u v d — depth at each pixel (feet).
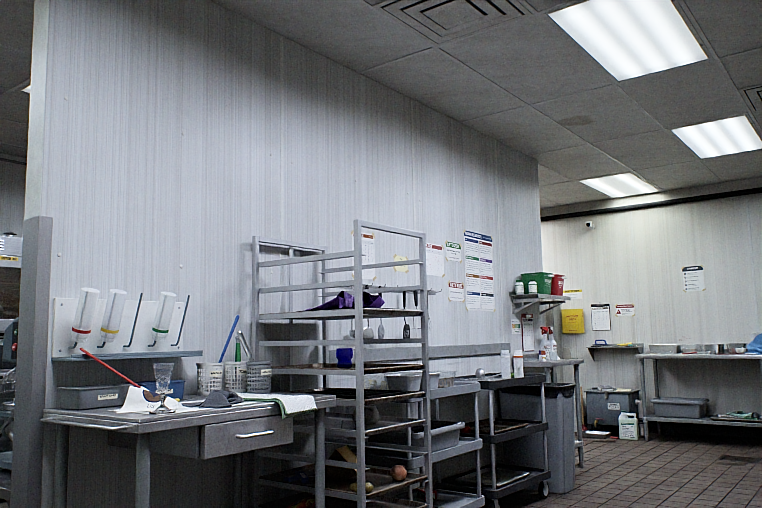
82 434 8.050
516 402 16.011
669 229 24.516
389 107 13.940
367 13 10.781
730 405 22.804
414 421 9.756
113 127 8.747
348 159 12.676
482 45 12.051
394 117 14.057
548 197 25.497
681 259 24.173
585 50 12.319
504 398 16.203
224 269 10.028
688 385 23.673
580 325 26.092
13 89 13.653
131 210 8.853
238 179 10.410
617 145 18.628
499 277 17.314
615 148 18.926
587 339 26.054
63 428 7.586
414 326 13.968
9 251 15.863
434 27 11.154
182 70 9.727
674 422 23.818
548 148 18.794
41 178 7.921
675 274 24.256
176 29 9.706
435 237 14.952
